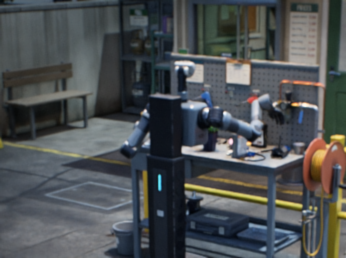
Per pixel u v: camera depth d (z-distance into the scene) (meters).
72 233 6.775
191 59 5.977
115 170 8.760
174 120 4.906
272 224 5.377
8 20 10.044
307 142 5.659
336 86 8.165
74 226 6.957
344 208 7.466
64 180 8.369
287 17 8.273
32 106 10.035
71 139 10.210
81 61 11.184
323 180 5.216
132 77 12.096
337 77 8.134
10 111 10.236
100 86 11.577
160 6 11.033
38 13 10.411
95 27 11.283
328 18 8.024
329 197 5.768
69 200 7.677
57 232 6.807
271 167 5.235
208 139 5.599
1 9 9.920
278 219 7.153
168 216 5.086
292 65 5.539
